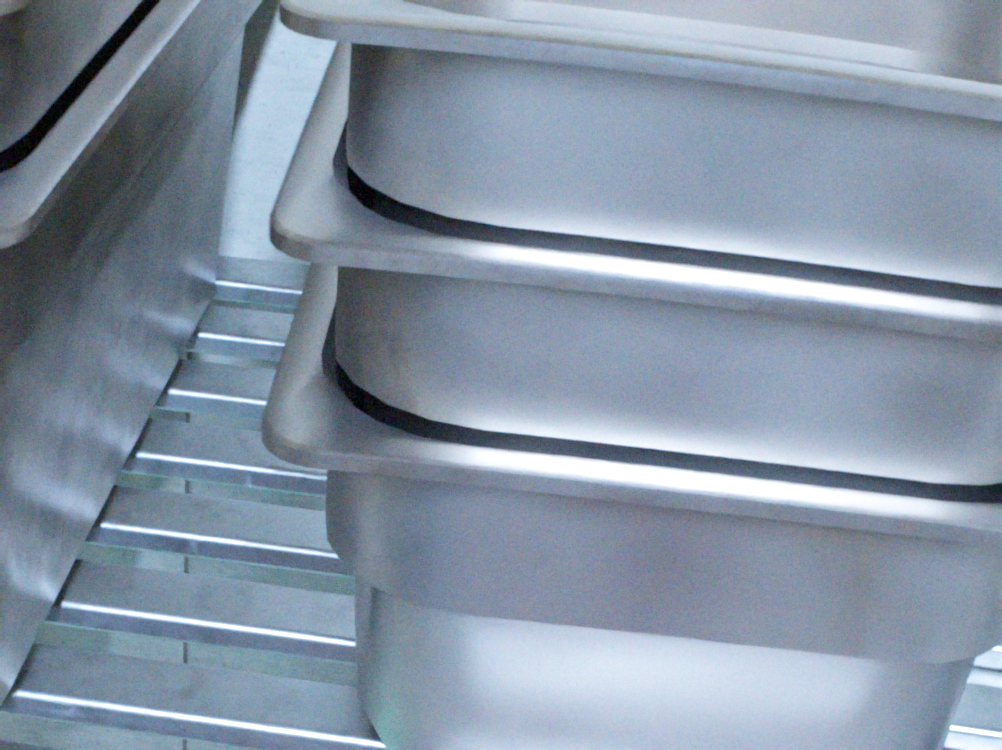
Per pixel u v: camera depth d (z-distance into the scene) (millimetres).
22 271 400
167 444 602
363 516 433
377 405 433
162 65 484
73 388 483
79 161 388
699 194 375
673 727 455
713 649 441
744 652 440
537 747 462
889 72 354
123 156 462
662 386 399
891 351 390
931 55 491
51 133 393
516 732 460
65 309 459
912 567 418
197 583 545
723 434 404
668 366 397
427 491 419
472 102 370
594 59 352
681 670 445
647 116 367
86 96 410
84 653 517
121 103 412
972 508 405
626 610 430
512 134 372
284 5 357
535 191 378
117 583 542
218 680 512
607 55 351
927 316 375
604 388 401
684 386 399
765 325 390
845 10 488
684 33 491
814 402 398
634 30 491
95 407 512
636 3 492
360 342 413
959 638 431
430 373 404
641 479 402
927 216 374
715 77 352
